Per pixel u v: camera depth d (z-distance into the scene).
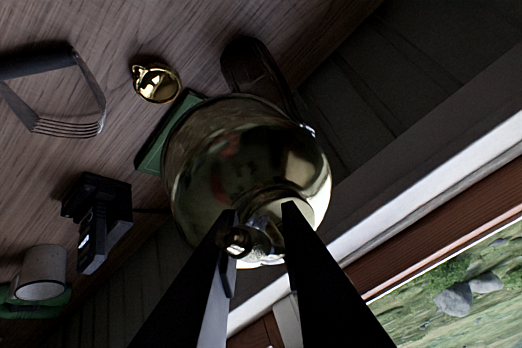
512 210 0.397
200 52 0.478
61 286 0.695
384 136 0.462
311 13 0.486
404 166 0.421
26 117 0.446
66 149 0.532
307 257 0.081
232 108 0.155
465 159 0.380
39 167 0.542
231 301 0.538
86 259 0.510
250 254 0.084
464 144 0.365
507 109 0.347
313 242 0.087
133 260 0.856
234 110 0.152
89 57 0.436
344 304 0.065
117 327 0.807
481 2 0.425
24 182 0.555
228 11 0.446
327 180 0.155
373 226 0.445
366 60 0.526
